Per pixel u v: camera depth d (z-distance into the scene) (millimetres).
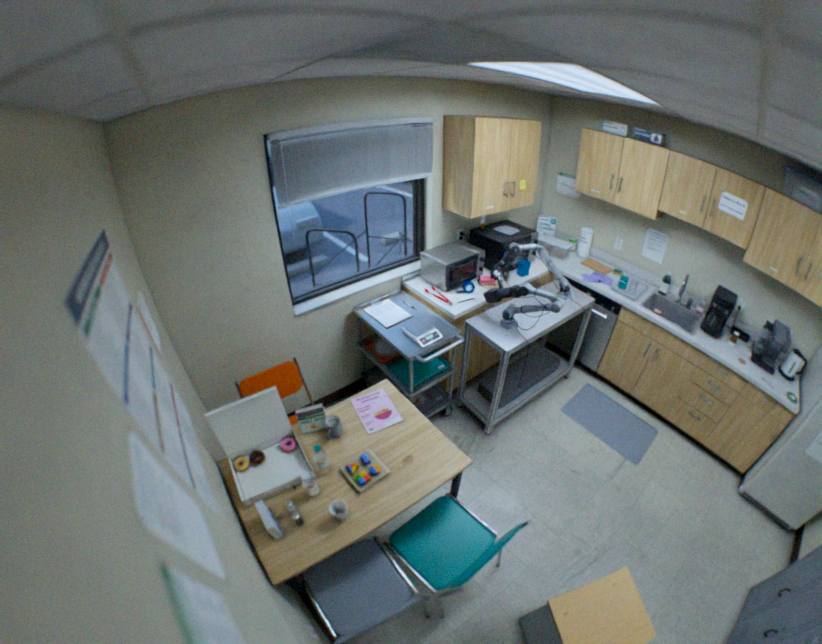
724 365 1894
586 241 3041
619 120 2383
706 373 2043
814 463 1153
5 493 157
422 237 2824
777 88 305
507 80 1883
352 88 1762
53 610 129
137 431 691
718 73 415
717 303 1972
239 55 659
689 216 2009
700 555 1503
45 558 168
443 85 2101
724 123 1166
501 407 2652
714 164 1800
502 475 2310
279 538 1268
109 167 1126
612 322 2665
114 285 916
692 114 1339
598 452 2390
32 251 372
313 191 1928
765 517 1528
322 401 2842
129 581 305
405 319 2413
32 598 112
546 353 3010
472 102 2319
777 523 1436
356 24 544
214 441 1864
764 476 1540
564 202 3241
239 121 1488
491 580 1681
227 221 1724
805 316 1537
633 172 2259
